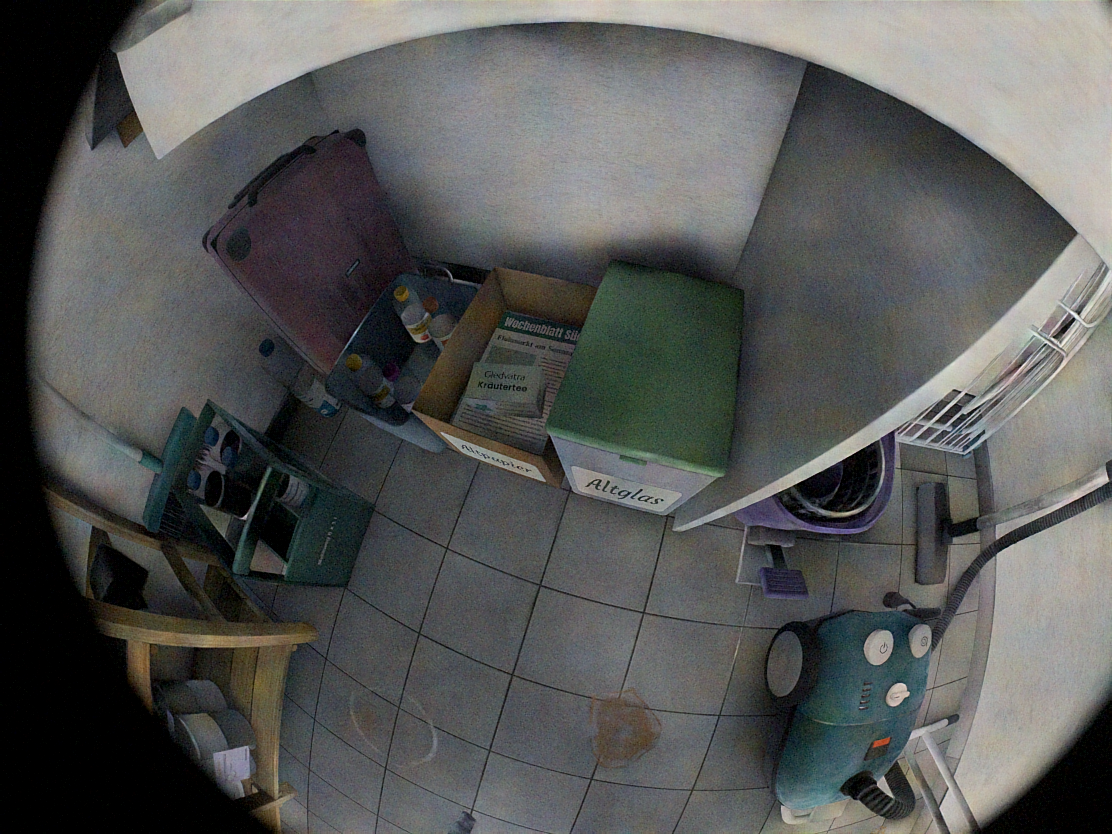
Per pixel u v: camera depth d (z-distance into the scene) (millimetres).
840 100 243
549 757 359
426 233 856
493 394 581
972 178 94
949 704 325
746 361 457
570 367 406
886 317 161
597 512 662
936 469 717
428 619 500
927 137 124
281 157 443
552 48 427
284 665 288
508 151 609
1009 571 436
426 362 815
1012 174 69
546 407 643
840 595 560
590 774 341
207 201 335
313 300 519
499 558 592
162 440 284
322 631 422
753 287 510
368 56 435
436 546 588
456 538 603
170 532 244
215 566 345
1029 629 273
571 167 617
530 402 578
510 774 321
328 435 681
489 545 605
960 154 99
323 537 445
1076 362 404
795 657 407
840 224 238
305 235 461
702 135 508
